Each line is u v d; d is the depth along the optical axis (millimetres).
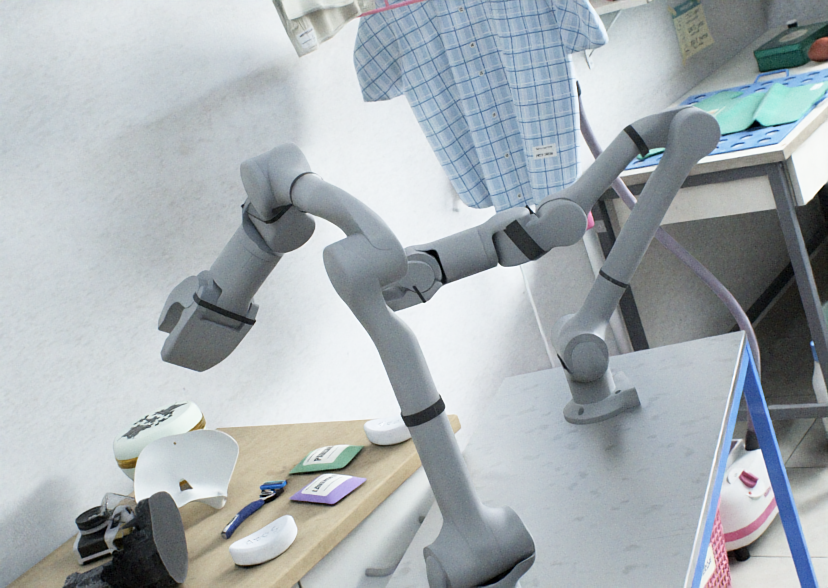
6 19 2266
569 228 2071
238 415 2573
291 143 1731
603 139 3686
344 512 1989
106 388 2346
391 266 1548
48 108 2312
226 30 2650
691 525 1750
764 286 4352
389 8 2589
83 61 2379
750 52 4278
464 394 3109
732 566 3231
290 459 2247
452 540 1601
